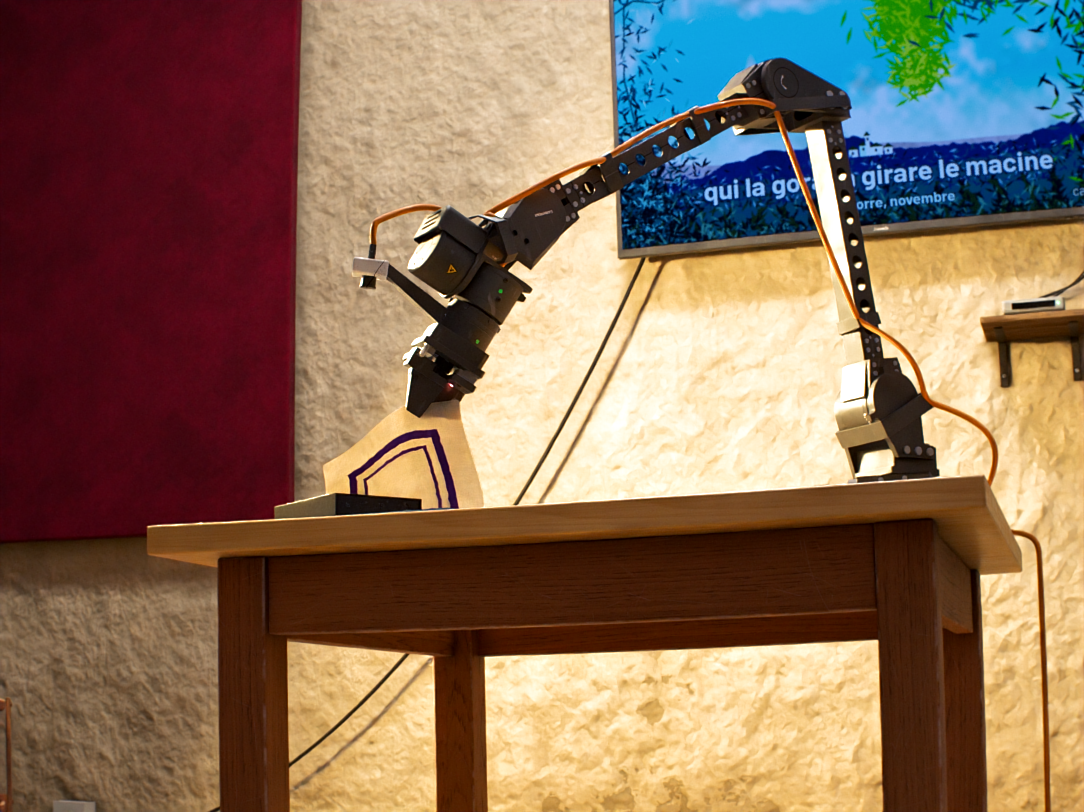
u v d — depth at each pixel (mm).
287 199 3688
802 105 2007
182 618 3672
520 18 3663
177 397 3690
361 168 3718
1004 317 3072
